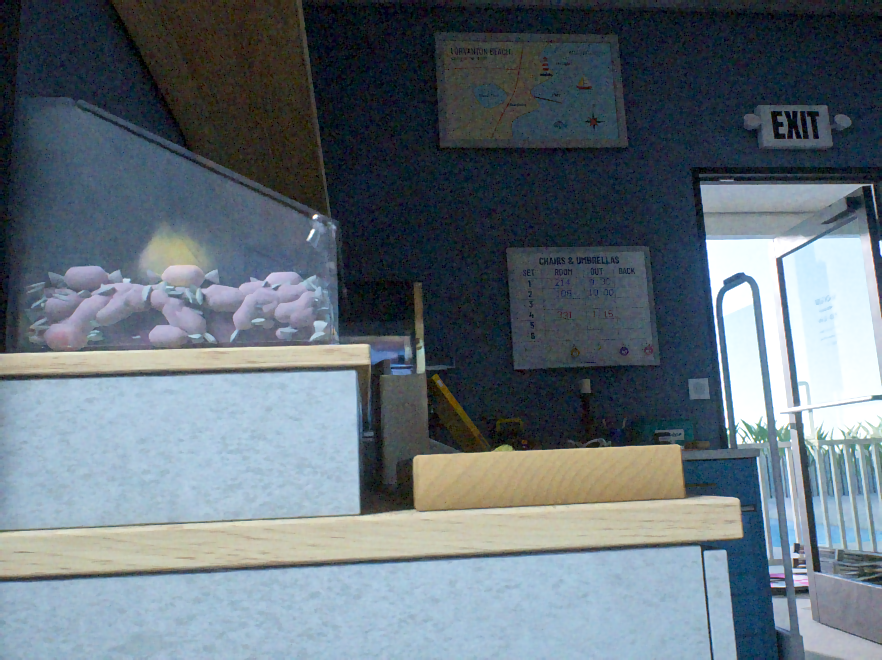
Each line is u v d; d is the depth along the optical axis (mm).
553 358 3000
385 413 1112
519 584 517
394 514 518
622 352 3014
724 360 2843
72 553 491
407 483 655
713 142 3245
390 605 507
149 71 1033
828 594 3773
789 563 2445
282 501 518
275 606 500
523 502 542
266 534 504
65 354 518
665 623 521
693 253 3146
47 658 482
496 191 3116
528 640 511
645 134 3223
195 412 523
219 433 522
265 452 522
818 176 3292
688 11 3349
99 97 829
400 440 1110
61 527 502
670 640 520
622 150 3200
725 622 527
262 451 522
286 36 941
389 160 3098
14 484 504
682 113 3256
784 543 2458
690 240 3155
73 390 518
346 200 3051
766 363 2559
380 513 536
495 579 516
